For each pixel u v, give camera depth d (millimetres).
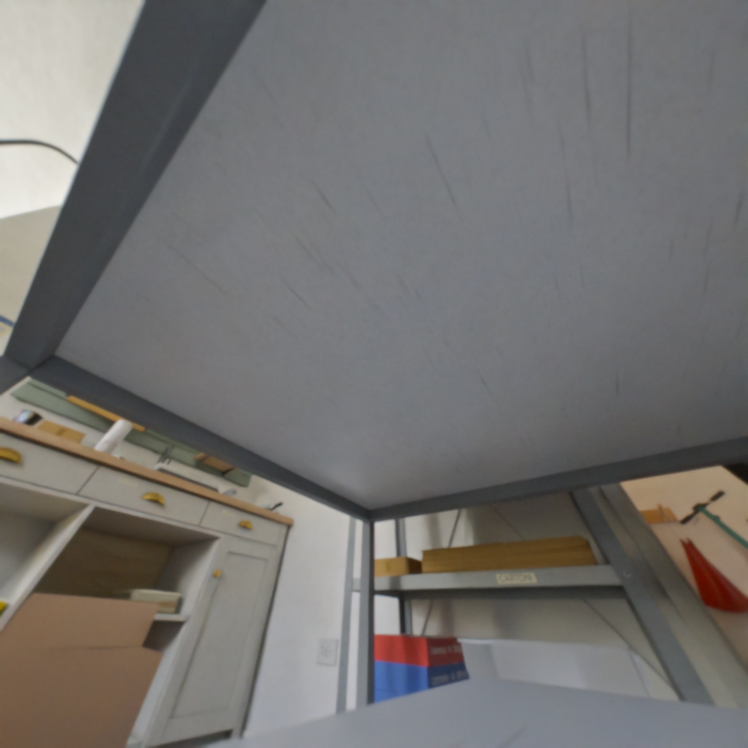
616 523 829
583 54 170
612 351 345
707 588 1724
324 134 202
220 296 307
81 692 608
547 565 614
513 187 222
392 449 559
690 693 409
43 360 371
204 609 1154
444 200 230
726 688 576
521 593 851
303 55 174
